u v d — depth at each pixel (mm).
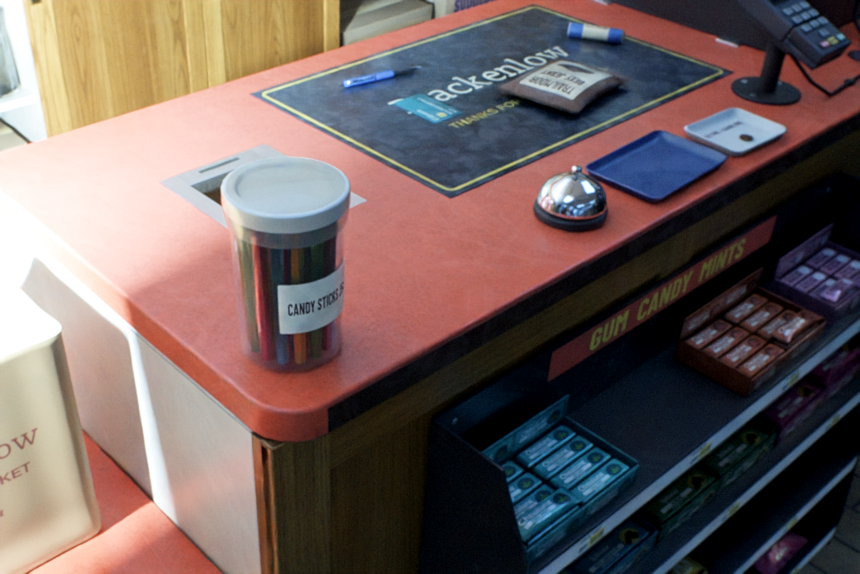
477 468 1019
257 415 890
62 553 1131
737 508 1388
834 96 1437
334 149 1280
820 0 1571
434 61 1518
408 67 1474
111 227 1120
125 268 1053
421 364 953
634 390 1299
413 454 1073
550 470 1140
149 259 1068
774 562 1693
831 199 1534
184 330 967
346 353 940
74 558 1125
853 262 1497
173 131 1319
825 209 1536
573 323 1164
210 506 1065
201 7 2593
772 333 1342
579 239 1108
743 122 1353
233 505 1014
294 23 2829
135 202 1166
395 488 1082
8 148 2476
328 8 2878
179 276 1042
